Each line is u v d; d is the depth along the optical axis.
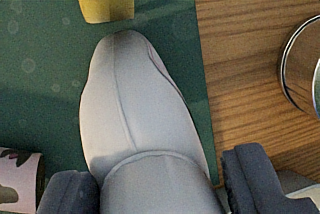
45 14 0.189
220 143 0.240
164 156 0.079
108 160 0.082
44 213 0.062
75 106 0.204
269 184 0.064
